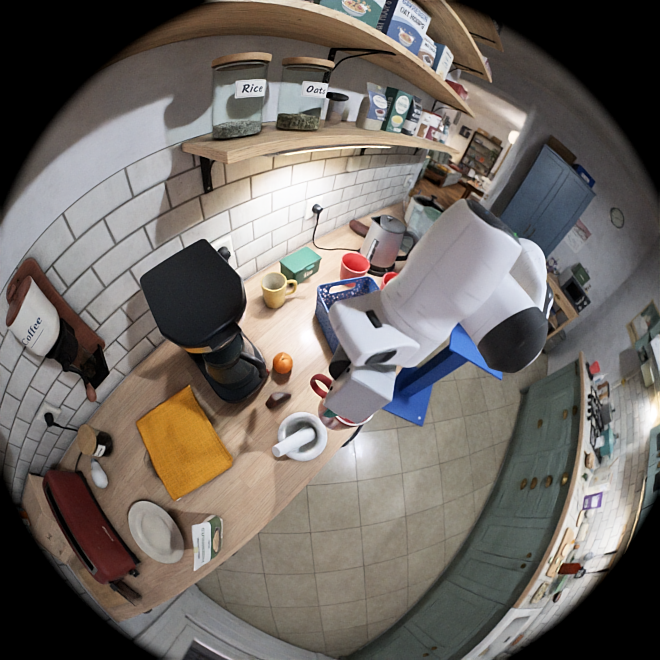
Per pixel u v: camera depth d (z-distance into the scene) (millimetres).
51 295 171
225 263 367
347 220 1028
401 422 1537
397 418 1547
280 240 766
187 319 302
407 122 523
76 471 290
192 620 317
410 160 994
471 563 807
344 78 337
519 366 191
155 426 465
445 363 1137
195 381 567
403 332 205
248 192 501
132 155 187
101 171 152
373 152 735
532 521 681
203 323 305
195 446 473
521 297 185
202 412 524
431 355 1863
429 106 649
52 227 114
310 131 315
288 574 890
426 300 184
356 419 274
